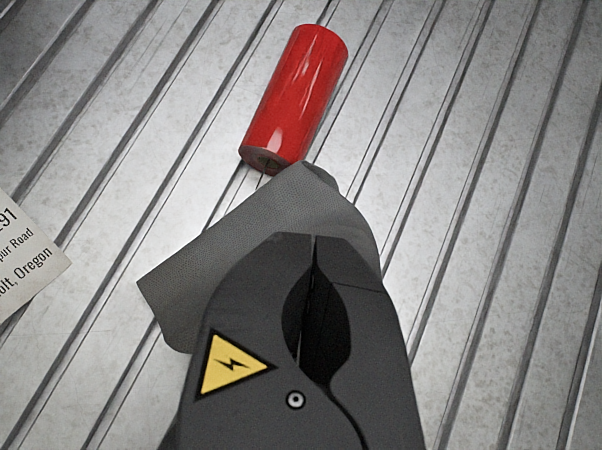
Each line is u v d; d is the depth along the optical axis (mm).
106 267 342
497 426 357
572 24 489
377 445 108
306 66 351
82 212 362
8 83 367
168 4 408
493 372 367
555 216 412
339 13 433
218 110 390
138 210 357
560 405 368
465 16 455
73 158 360
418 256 383
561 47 463
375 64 425
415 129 413
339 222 299
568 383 374
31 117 363
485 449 351
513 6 467
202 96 390
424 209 394
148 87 384
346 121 405
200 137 393
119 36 392
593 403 373
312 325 179
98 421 317
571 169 428
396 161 402
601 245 412
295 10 426
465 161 413
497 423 357
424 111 420
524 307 385
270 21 433
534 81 447
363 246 266
